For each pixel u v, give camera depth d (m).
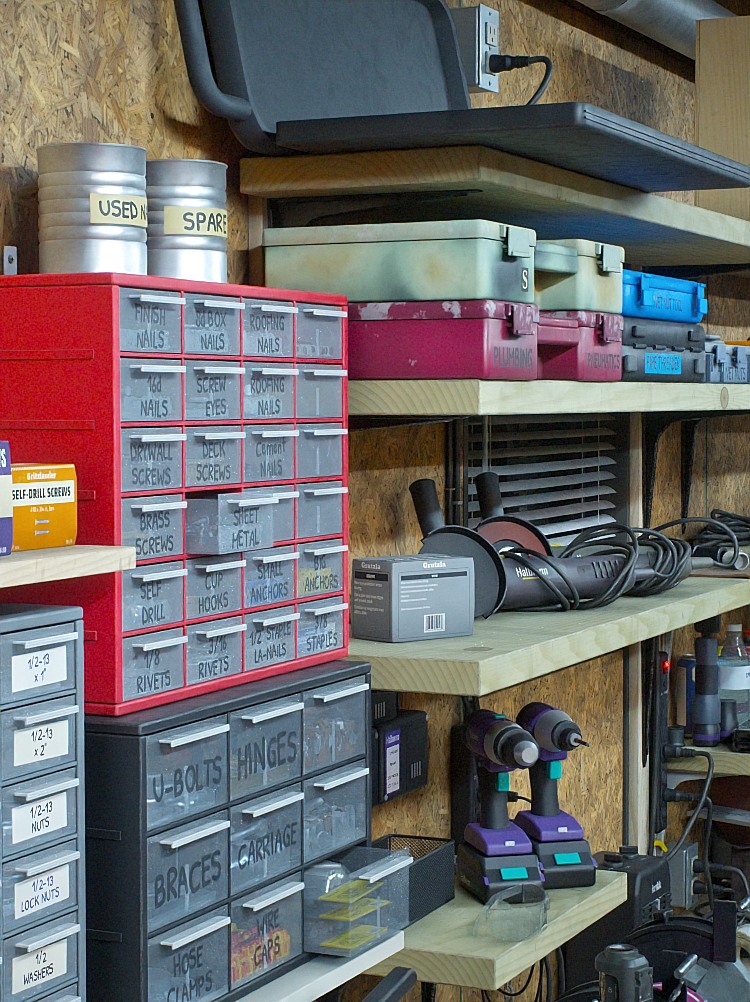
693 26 3.461
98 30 2.051
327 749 2.112
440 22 2.738
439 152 2.170
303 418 2.140
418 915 2.525
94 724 1.785
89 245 1.846
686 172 2.430
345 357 2.190
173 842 1.795
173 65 2.181
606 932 3.218
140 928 1.775
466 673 2.184
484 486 2.881
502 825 2.664
